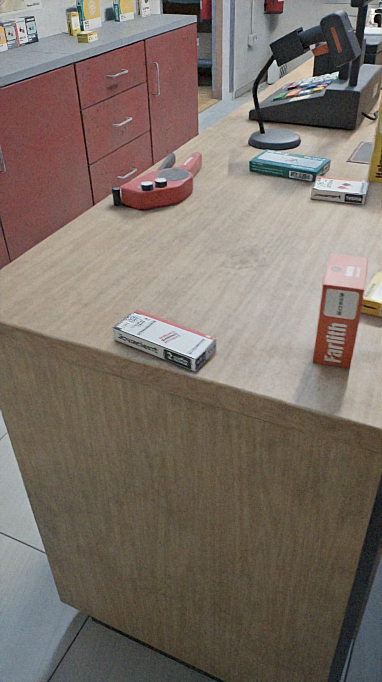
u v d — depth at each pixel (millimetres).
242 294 809
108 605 1196
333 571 793
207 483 805
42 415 893
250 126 1469
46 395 857
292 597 875
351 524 722
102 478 921
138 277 856
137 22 3223
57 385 830
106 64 2721
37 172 2454
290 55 1214
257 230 975
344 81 1437
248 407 655
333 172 1188
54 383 830
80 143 2680
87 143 2732
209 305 788
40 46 2658
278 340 719
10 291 833
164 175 1099
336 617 854
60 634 1342
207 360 690
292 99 1457
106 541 1038
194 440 764
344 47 1154
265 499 769
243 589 924
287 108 1450
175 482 838
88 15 3008
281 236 954
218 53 5102
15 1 2654
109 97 2825
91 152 2778
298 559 813
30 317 776
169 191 1053
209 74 6226
